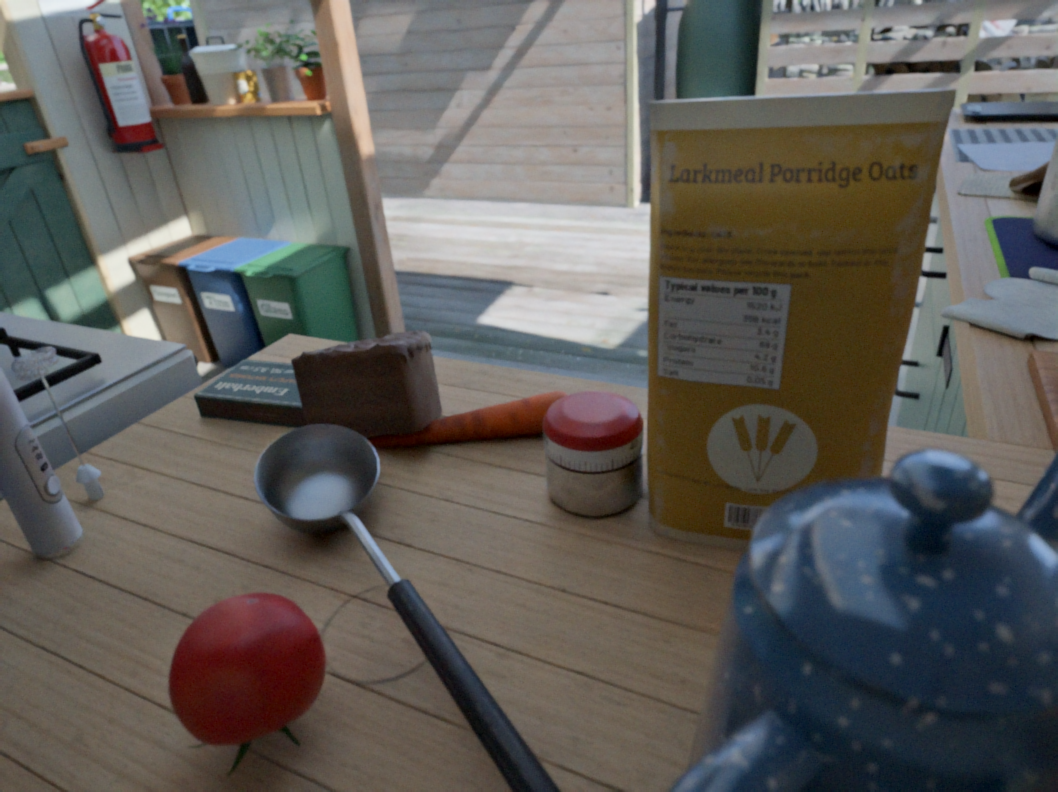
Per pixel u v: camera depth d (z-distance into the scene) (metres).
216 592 0.395
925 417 0.992
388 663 0.342
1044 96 3.397
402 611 0.335
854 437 0.339
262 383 0.575
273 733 0.313
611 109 4.237
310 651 0.292
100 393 0.583
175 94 2.668
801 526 0.185
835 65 8.019
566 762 0.291
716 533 0.389
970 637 0.150
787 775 0.159
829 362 0.321
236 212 2.797
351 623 0.367
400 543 0.421
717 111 0.316
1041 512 0.234
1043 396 0.491
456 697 0.299
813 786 0.169
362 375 0.490
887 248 0.295
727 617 0.199
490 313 3.092
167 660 0.354
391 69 4.751
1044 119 1.397
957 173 1.093
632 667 0.330
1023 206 0.917
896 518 0.181
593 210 4.496
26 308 2.436
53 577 0.416
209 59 2.453
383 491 0.468
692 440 0.365
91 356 0.589
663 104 0.324
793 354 0.324
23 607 0.396
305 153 2.506
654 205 0.326
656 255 0.330
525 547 0.409
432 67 4.615
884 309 0.306
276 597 0.307
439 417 0.548
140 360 0.625
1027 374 0.539
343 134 2.392
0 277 2.348
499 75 4.443
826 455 0.346
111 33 2.533
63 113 2.426
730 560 0.387
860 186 0.294
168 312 2.773
